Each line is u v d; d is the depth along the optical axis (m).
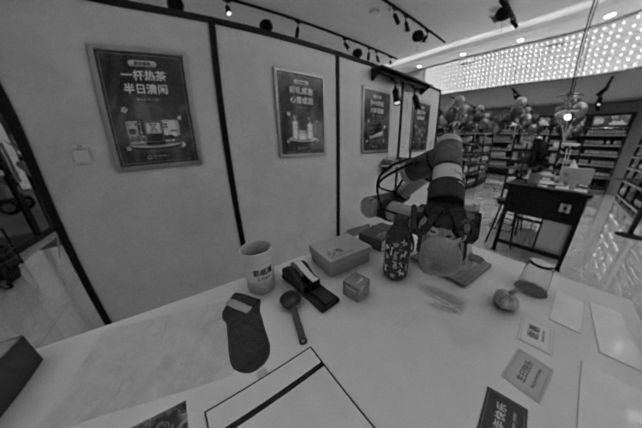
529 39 3.555
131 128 1.064
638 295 1.402
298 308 0.475
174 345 0.372
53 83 0.817
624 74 2.911
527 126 4.076
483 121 4.633
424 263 0.340
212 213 1.481
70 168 0.942
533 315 0.408
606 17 2.693
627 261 1.872
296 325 0.416
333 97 1.839
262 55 1.387
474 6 3.058
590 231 2.676
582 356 0.304
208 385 0.304
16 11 0.706
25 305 1.463
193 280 1.514
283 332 0.410
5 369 0.255
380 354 0.358
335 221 2.276
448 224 0.379
